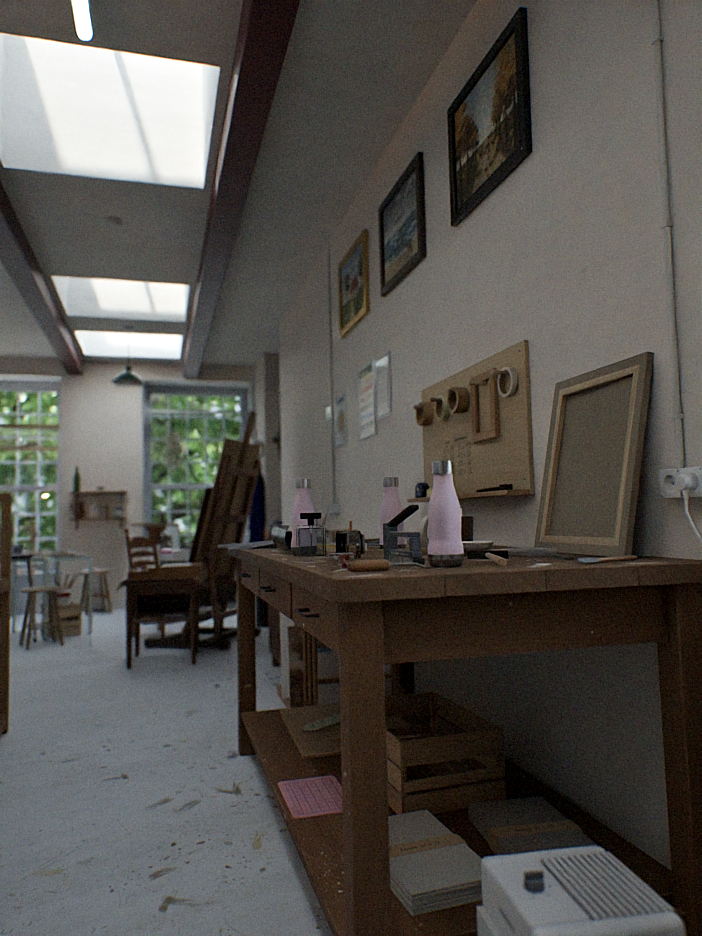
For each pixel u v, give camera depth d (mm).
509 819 1760
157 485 8621
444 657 1352
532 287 2221
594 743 1916
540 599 1417
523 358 2238
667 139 1640
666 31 1645
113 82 3911
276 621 4432
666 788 1500
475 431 2532
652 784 1694
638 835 1745
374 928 1245
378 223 3751
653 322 1684
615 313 1822
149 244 4787
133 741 3158
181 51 2840
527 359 2236
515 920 1049
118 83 3918
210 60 2898
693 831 1434
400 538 2038
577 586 1374
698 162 1547
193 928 1705
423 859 1566
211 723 3405
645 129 1713
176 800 2481
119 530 8090
